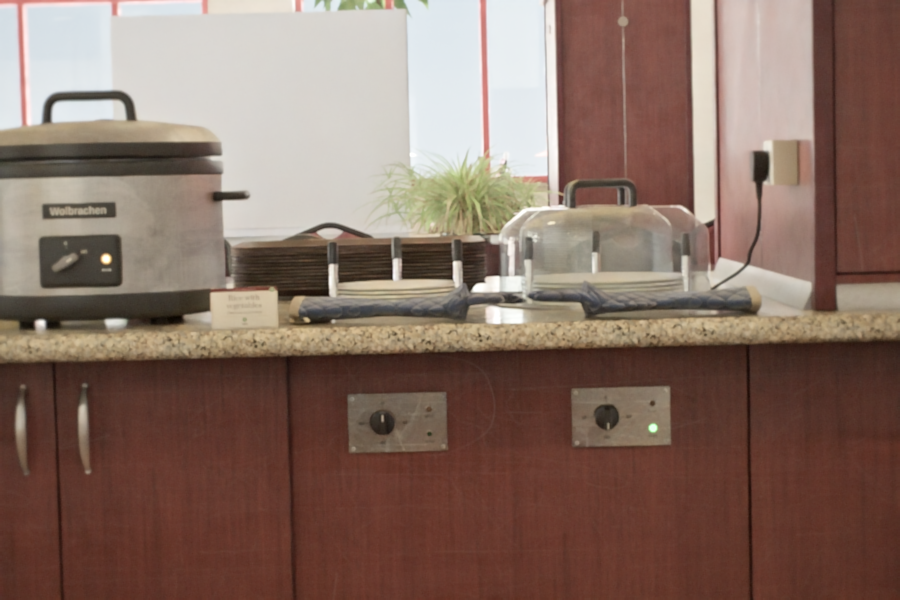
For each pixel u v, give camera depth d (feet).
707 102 46.206
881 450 9.989
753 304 9.494
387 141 28.903
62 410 9.873
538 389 9.952
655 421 9.952
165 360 9.862
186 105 28.811
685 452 9.980
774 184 10.145
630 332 9.316
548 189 30.896
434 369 9.941
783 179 10.143
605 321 9.359
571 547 10.005
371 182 28.936
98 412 9.875
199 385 9.872
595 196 28.552
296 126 28.863
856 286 9.631
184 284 9.786
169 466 9.896
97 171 9.533
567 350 9.941
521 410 9.958
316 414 9.949
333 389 9.942
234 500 9.910
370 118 28.877
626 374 9.952
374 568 10.002
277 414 9.885
